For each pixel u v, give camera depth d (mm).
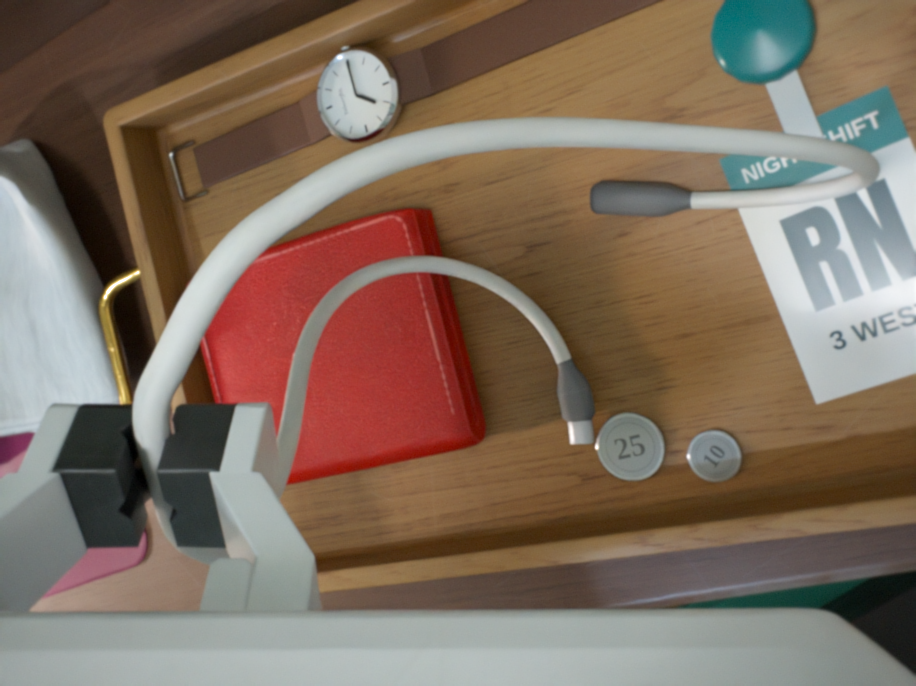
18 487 143
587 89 343
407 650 112
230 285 148
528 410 365
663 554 355
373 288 368
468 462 378
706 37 325
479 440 363
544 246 356
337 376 379
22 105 466
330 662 111
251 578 129
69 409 156
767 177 319
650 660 111
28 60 462
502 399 370
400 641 113
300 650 112
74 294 418
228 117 409
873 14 303
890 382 312
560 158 350
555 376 360
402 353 365
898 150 302
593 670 110
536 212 356
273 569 130
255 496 141
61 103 456
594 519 358
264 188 405
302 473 392
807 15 303
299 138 393
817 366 319
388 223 362
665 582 356
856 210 309
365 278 325
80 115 452
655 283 340
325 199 153
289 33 365
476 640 113
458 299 373
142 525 159
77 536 154
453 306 370
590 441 348
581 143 189
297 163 397
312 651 112
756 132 216
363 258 368
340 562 396
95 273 441
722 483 338
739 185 323
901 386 310
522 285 361
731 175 324
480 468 376
